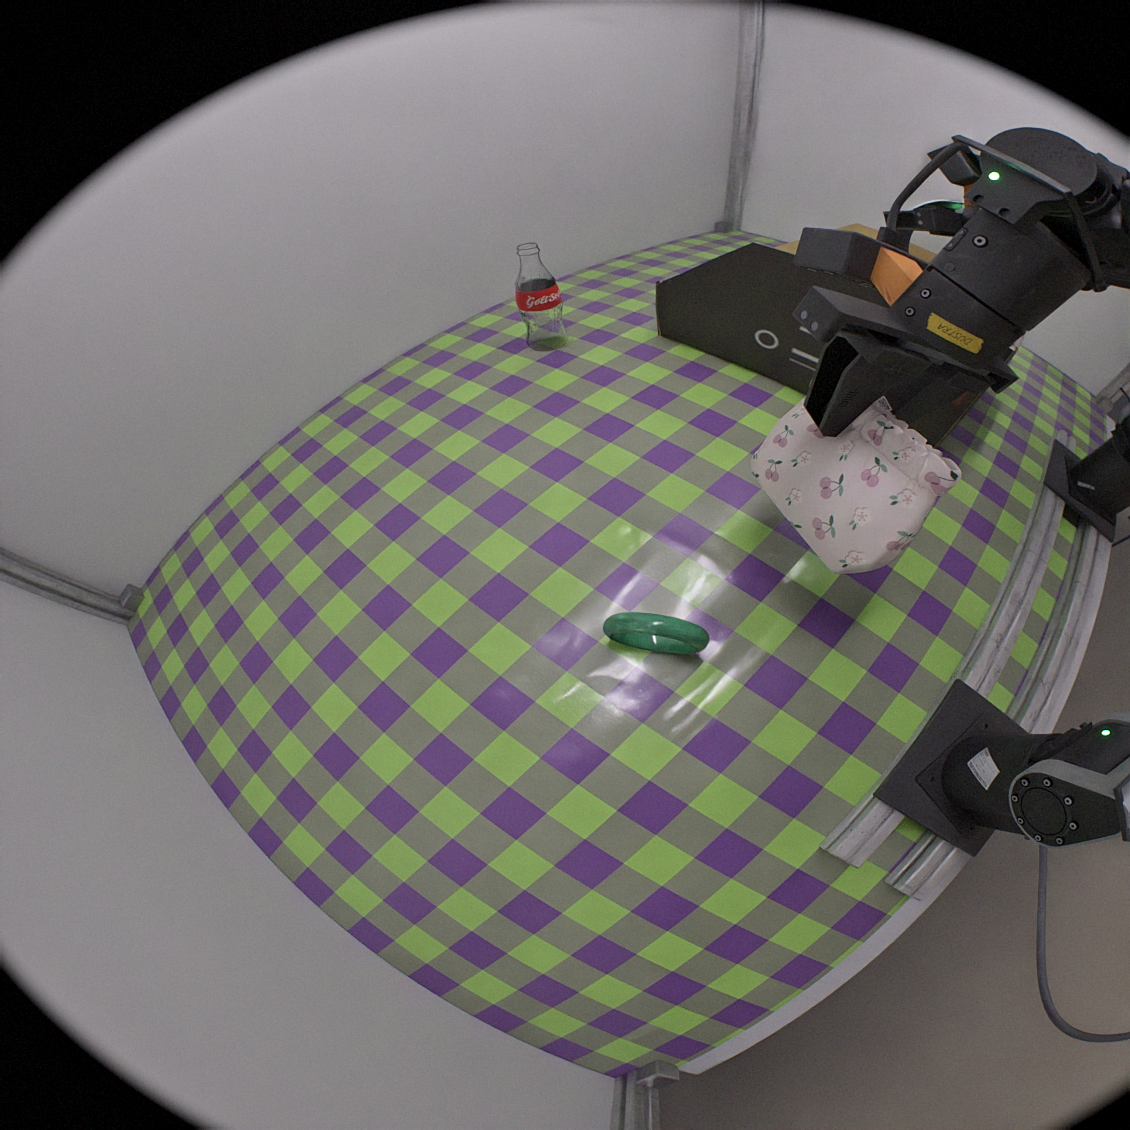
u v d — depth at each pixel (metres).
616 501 0.404
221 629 0.371
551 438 0.431
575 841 0.309
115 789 0.193
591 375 0.464
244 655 0.361
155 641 0.368
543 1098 0.151
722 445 0.424
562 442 0.429
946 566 0.378
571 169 0.347
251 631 0.370
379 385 0.479
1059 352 0.485
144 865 0.158
